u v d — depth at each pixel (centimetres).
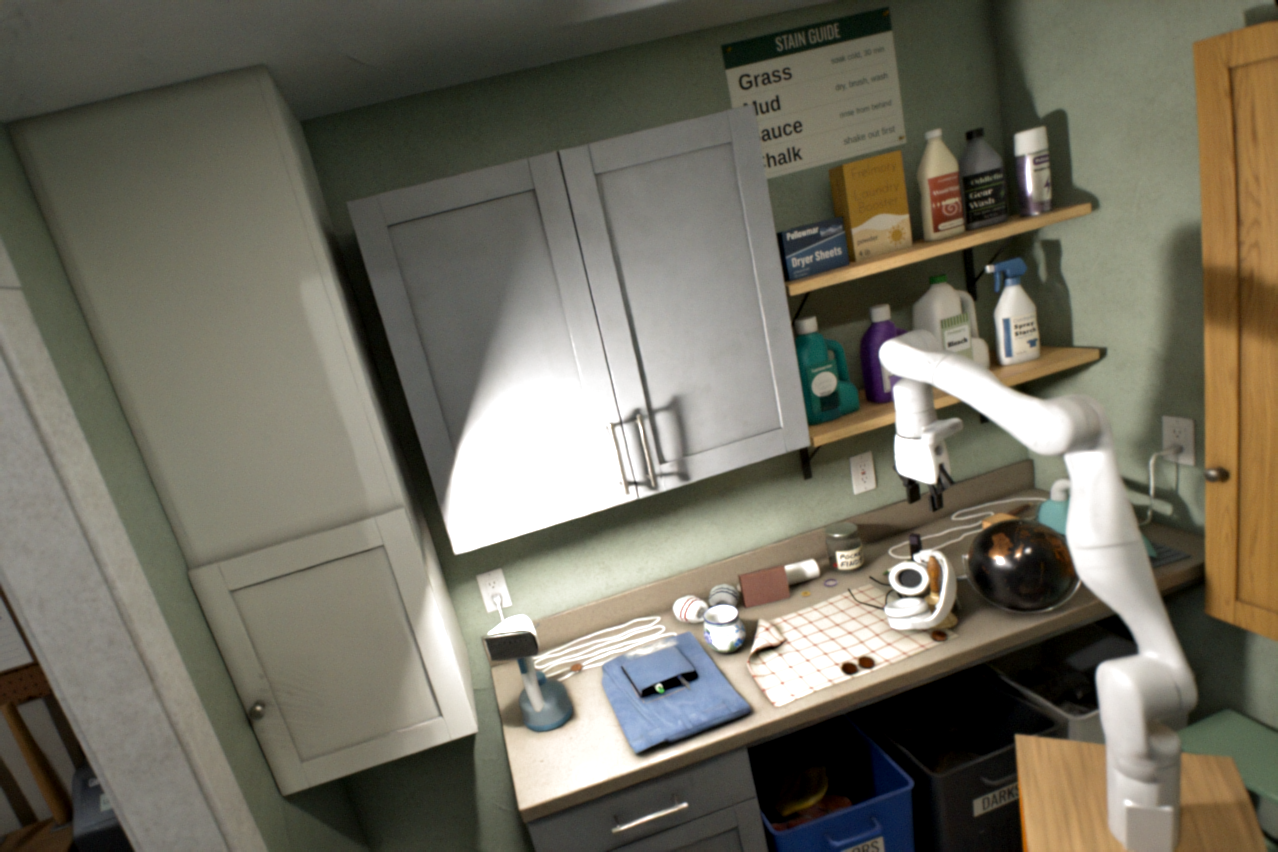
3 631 153.4
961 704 190.5
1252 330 123.1
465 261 131.2
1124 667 100.2
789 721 135.7
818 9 162.2
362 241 126.5
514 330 135.6
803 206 171.7
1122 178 151.0
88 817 141.9
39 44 88.4
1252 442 128.5
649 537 183.4
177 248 116.9
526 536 177.3
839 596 170.9
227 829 111.3
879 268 150.9
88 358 114.1
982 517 190.7
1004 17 166.8
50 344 103.8
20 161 110.2
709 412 146.5
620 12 134.0
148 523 118.3
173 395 121.8
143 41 95.3
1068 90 156.9
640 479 146.1
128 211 114.4
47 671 100.9
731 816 140.6
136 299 117.5
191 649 120.4
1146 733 98.3
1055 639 201.7
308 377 125.2
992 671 182.3
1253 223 117.9
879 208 159.9
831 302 178.5
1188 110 134.0
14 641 154.3
